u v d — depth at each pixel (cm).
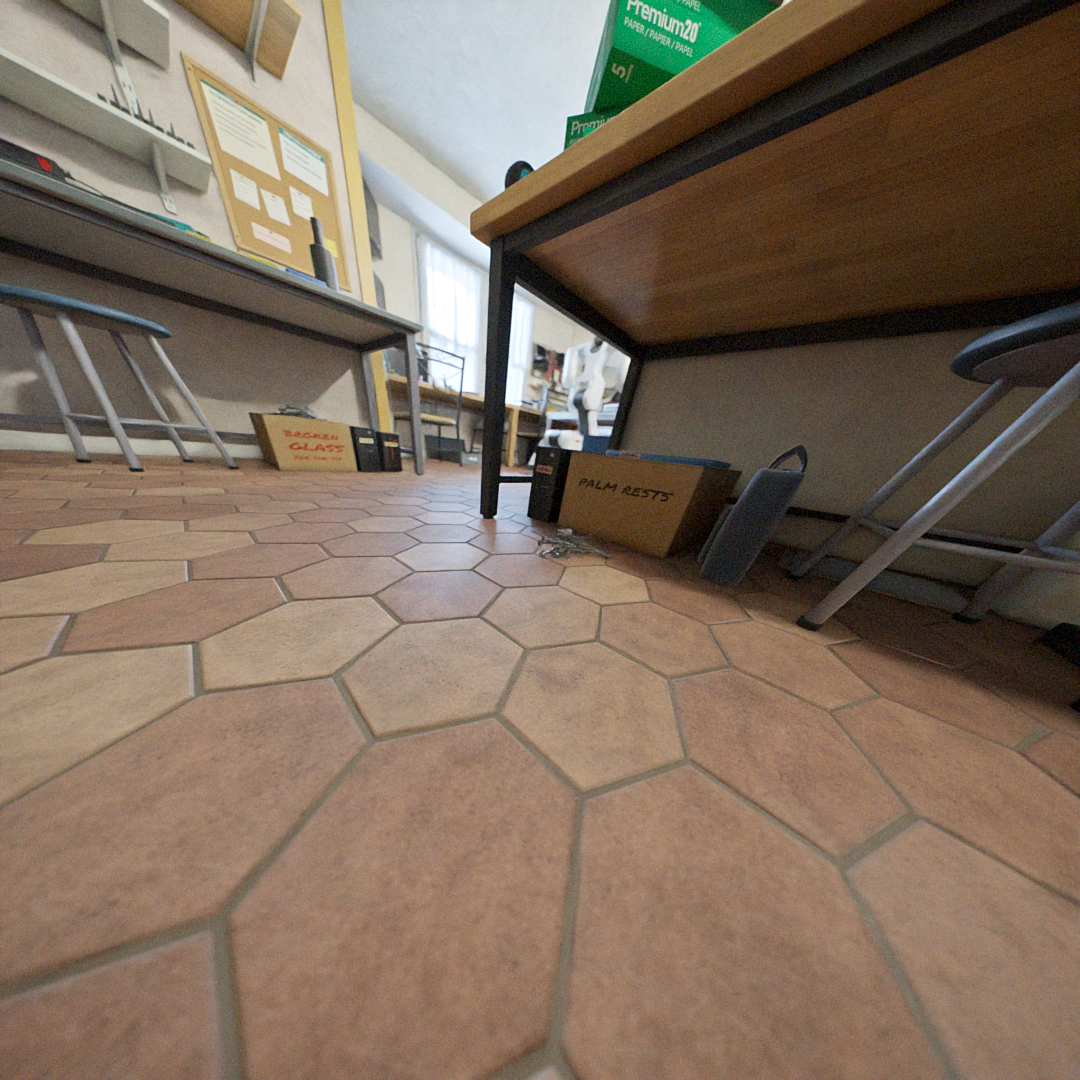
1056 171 34.0
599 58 43.1
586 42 119.1
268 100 112.2
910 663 37.9
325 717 22.4
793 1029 11.9
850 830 18.9
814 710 28.4
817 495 85.9
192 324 123.6
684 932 14.0
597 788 19.9
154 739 19.6
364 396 177.3
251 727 21.0
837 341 72.4
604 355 200.6
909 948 14.3
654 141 35.6
